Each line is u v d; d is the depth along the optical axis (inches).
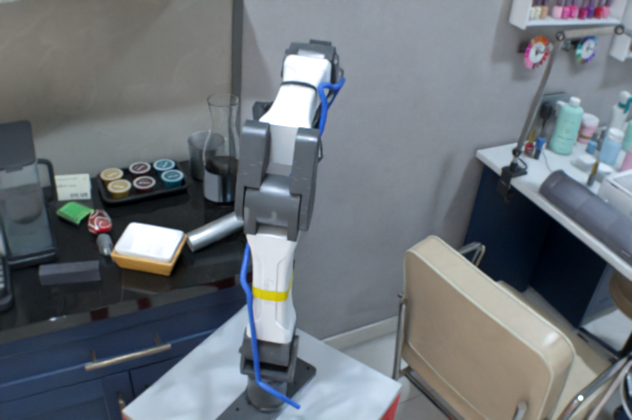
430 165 75.75
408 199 77.28
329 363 40.86
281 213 28.53
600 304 93.18
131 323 43.94
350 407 37.94
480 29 67.34
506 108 76.60
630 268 59.42
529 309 48.34
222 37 53.87
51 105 49.67
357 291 82.67
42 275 41.90
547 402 49.00
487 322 49.01
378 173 72.32
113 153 55.02
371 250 79.35
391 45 62.98
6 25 44.20
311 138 27.51
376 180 72.80
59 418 46.10
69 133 51.85
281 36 56.57
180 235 45.69
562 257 94.37
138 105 53.64
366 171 71.24
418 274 55.51
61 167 53.21
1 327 38.52
